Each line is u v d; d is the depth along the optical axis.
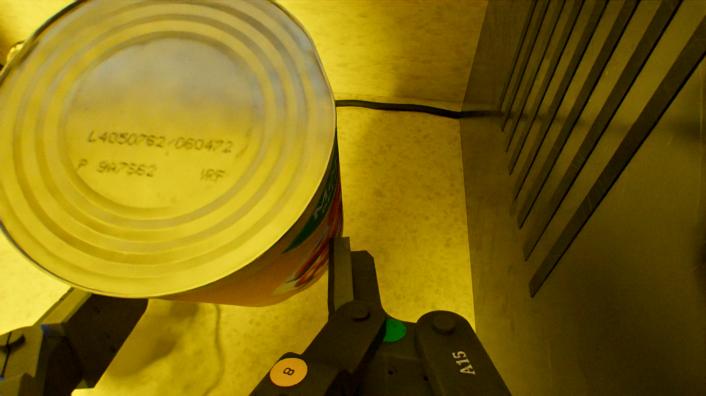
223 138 0.088
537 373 0.145
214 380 0.233
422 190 0.327
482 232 0.240
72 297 0.113
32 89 0.091
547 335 0.139
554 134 0.149
